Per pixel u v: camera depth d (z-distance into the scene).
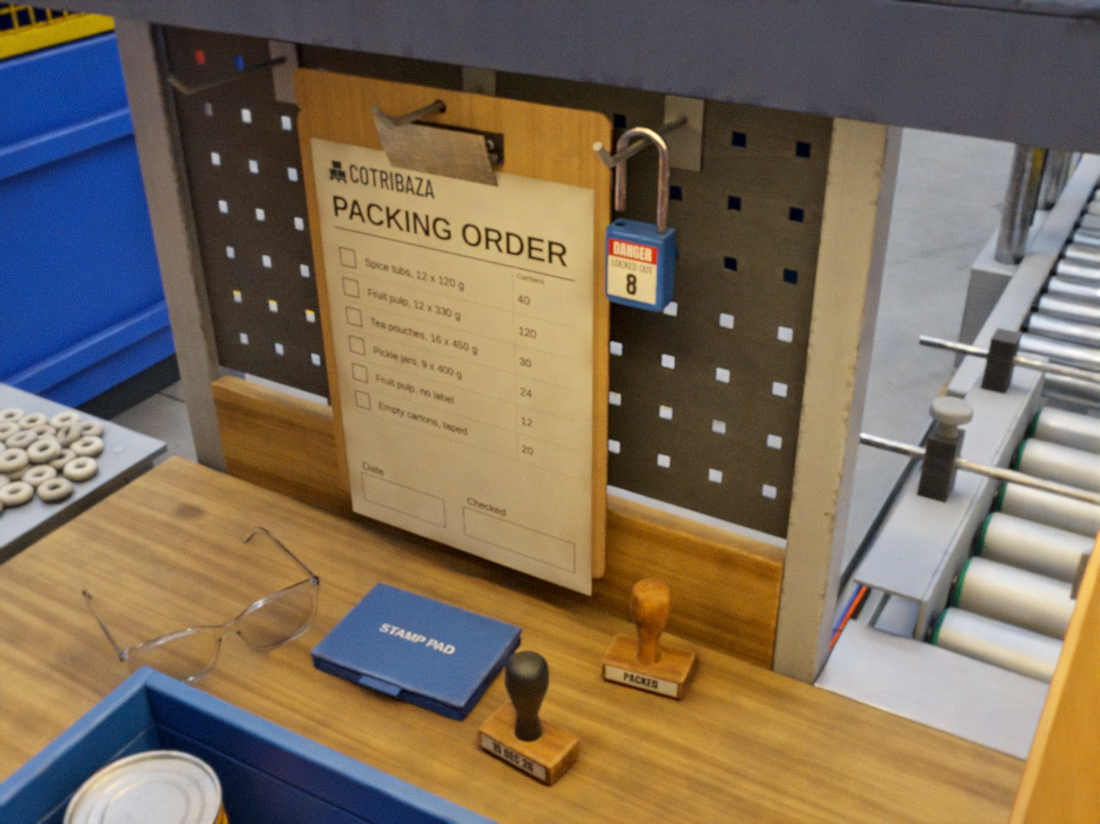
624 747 0.757
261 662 0.829
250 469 1.020
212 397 1.010
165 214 0.935
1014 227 1.609
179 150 0.905
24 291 2.443
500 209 0.719
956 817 0.705
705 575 0.810
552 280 0.723
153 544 0.950
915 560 0.884
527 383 0.771
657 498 0.819
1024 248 1.629
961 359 1.701
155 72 0.870
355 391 0.859
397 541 0.950
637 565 0.838
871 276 0.660
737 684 0.805
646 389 0.782
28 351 2.489
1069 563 0.961
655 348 0.763
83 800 0.594
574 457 0.779
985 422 1.091
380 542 0.949
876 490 2.507
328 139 0.764
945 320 3.207
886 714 0.779
